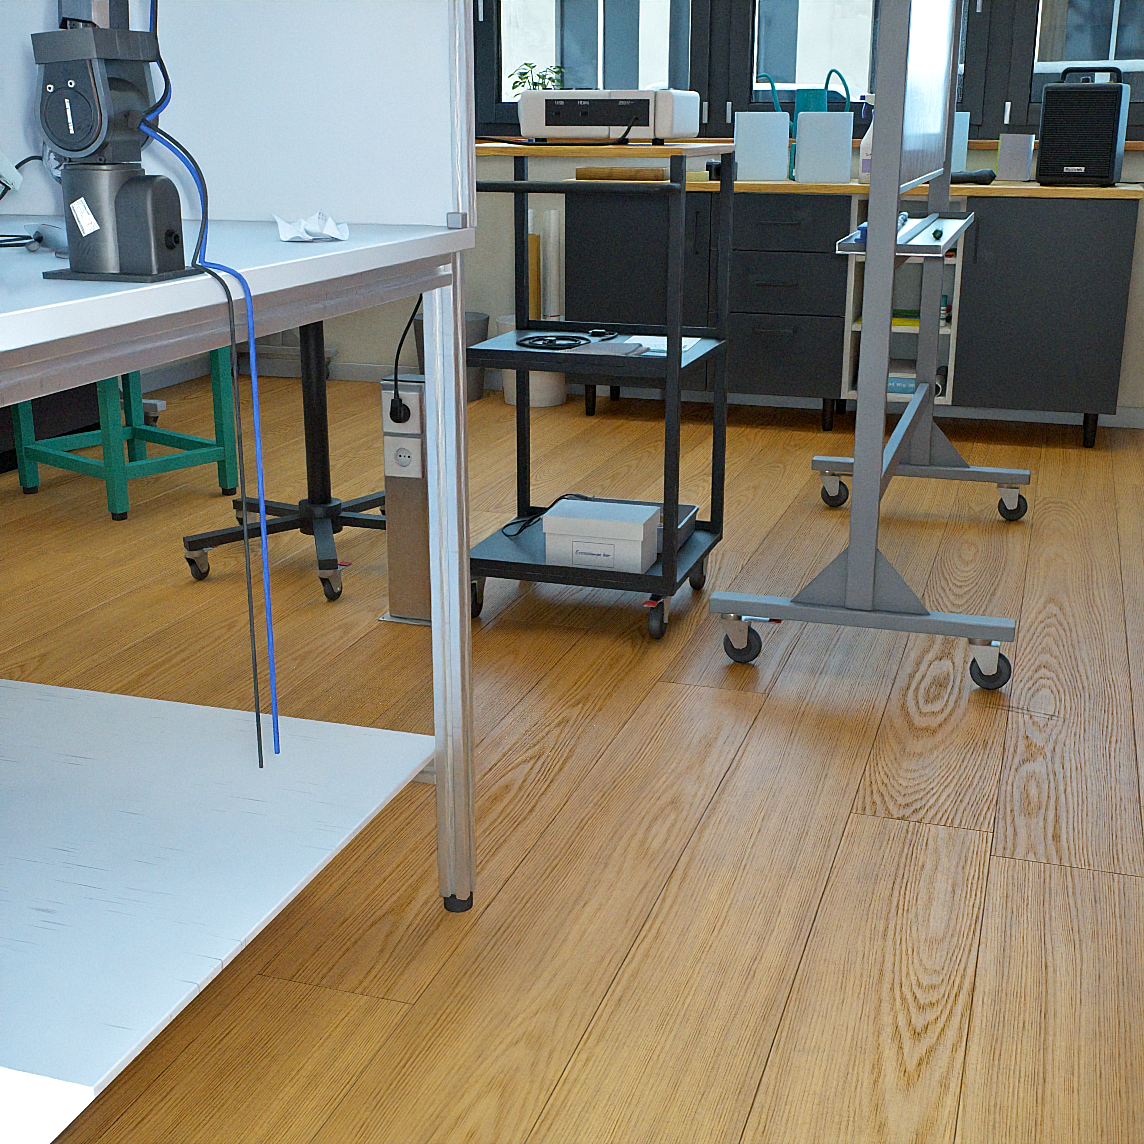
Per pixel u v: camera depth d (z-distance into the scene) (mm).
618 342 3123
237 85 1782
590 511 3029
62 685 2741
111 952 1439
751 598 2818
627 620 3101
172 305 1159
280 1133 1537
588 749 2470
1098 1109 1577
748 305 4864
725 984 1803
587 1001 1768
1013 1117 1565
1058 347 4603
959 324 4675
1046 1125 1552
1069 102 4461
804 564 3490
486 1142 1525
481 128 5637
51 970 1408
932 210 3704
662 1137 1533
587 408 5203
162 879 1576
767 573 3421
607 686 2742
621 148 2709
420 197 1752
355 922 1939
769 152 4883
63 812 1727
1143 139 4949
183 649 2927
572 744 2489
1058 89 4470
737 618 2828
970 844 2151
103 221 1161
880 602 2748
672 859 2105
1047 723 2580
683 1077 1628
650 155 2697
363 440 4807
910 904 1987
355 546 3627
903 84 2474
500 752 2457
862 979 1814
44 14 1833
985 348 4671
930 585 3336
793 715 2612
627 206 4896
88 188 1153
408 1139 1529
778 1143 1524
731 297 4874
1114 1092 1605
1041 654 2910
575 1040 1693
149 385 5626
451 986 1797
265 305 1315
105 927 1483
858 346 5022
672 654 2906
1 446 4247
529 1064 1650
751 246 4807
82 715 2005
